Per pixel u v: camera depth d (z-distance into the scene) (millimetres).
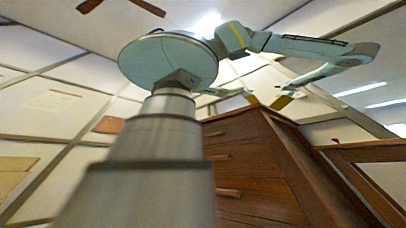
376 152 397
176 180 126
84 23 2136
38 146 1248
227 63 2349
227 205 441
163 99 256
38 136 1298
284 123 739
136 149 155
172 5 1919
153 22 2136
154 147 157
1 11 1962
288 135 707
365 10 1178
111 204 104
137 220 97
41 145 1265
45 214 1007
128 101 2280
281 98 764
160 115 203
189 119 218
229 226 400
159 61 352
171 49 321
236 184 466
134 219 97
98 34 2311
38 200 1034
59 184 1155
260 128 545
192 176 138
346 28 1183
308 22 1600
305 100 1001
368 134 675
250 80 1600
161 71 385
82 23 2136
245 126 603
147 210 102
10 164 910
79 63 2252
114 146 172
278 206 359
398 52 2758
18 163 932
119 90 2310
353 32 2338
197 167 147
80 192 119
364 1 1251
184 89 324
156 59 346
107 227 93
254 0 1875
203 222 114
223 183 498
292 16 1941
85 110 1744
